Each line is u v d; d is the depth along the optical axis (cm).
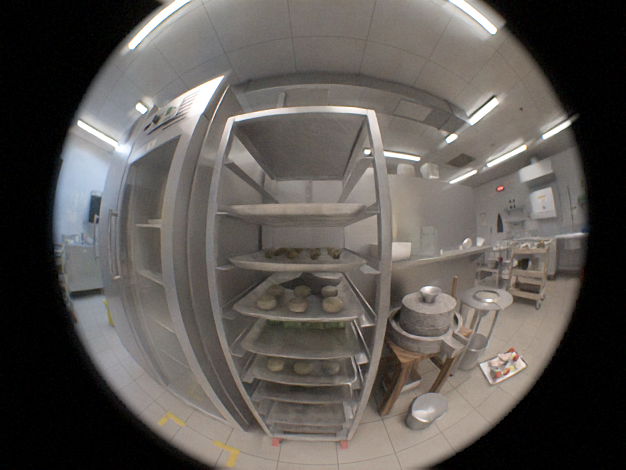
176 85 65.6
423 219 99.5
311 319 29.0
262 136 43.0
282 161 62.0
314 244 97.3
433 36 32.9
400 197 101.0
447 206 100.9
